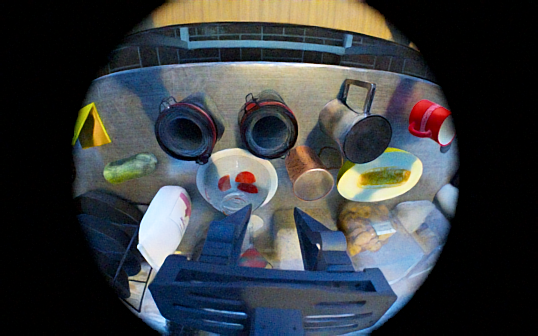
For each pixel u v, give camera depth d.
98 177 0.405
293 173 0.342
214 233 0.120
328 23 0.298
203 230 0.498
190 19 0.278
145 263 0.569
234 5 0.272
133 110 0.324
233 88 0.320
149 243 0.297
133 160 0.345
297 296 0.082
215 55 1.007
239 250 0.151
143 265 0.562
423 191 0.531
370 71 0.315
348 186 0.385
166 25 0.278
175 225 0.356
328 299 0.083
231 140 0.380
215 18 0.282
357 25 0.299
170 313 0.094
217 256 0.108
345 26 0.301
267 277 0.098
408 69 1.099
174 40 0.683
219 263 0.104
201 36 0.938
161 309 0.092
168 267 0.096
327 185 0.355
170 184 0.435
